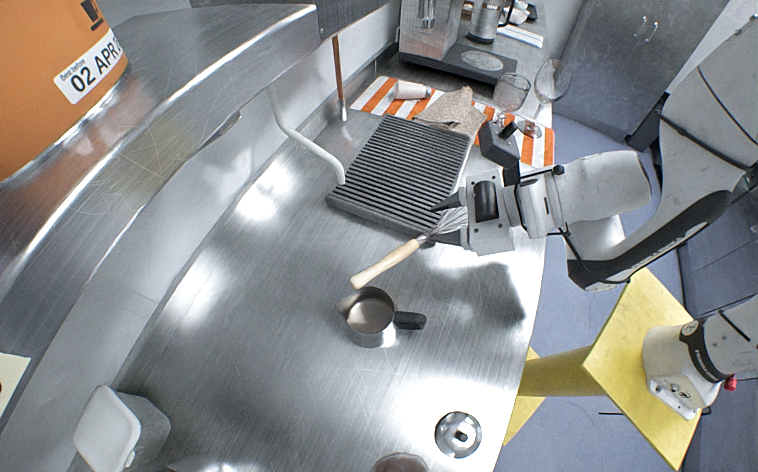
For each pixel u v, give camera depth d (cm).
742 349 23.2
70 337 25.7
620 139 217.2
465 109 69.7
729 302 96.5
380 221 56.0
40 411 21.1
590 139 215.9
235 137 47.1
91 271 8.9
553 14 188.1
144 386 38.6
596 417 106.8
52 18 6.2
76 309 26.2
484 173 41.0
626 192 26.6
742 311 24.9
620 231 32.8
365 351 44.7
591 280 33.2
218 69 11.8
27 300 6.2
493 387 41.5
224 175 48.2
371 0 32.6
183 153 12.0
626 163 26.5
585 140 214.4
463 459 35.7
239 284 50.0
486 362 43.7
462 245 38.9
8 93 5.7
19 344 6.0
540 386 79.2
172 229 40.5
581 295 141.4
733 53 11.5
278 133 58.8
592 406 109.9
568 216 31.5
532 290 50.4
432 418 39.2
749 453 55.2
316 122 68.0
